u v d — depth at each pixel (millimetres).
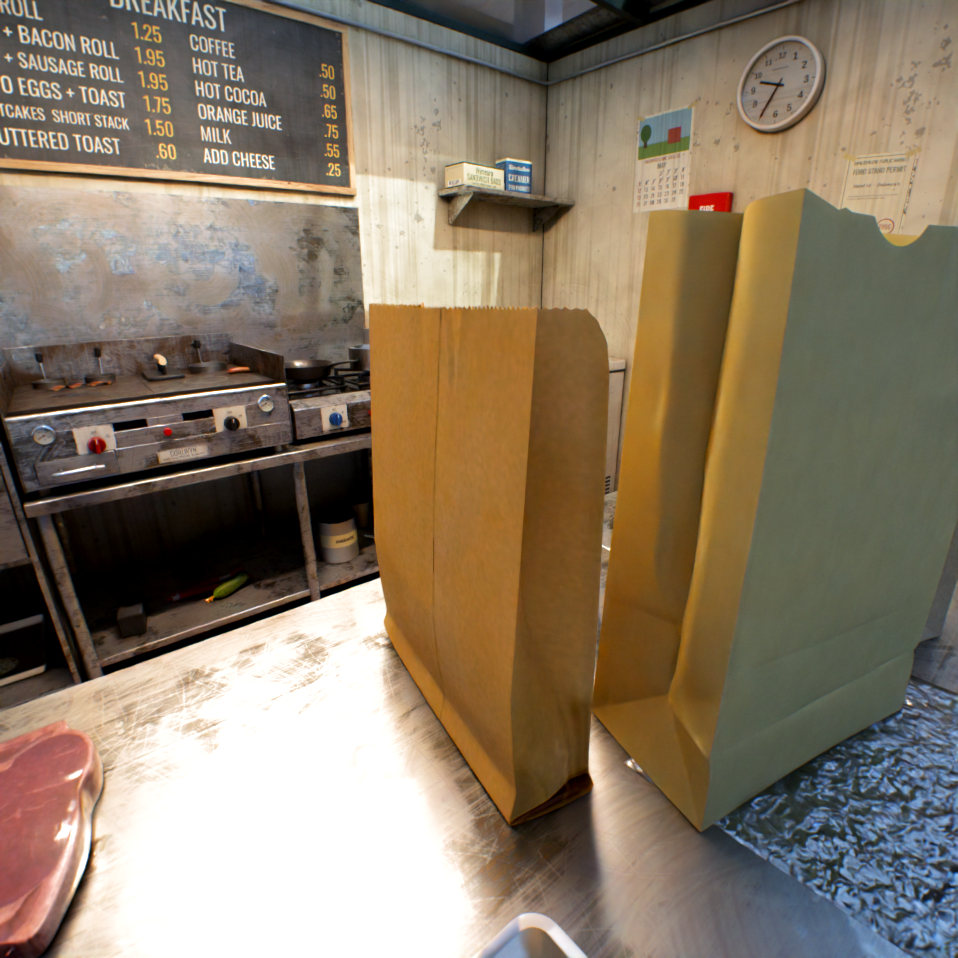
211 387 1550
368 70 2049
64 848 246
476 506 264
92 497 1345
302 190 2009
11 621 1708
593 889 255
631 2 2052
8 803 264
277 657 422
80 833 256
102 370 1747
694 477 269
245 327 2032
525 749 275
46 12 1409
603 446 244
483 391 245
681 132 2153
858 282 205
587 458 250
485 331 237
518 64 2470
